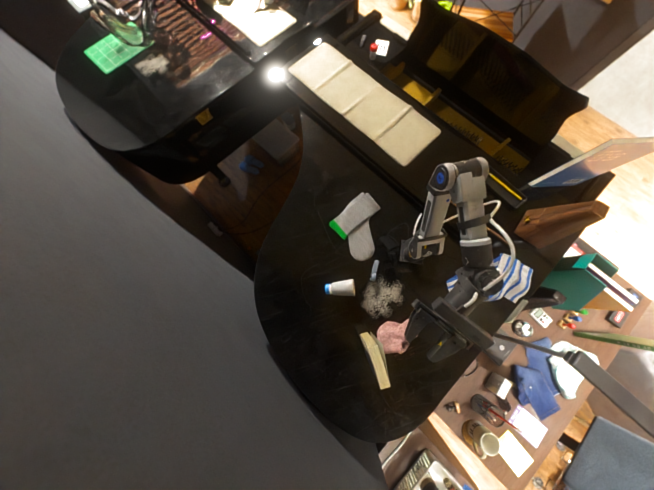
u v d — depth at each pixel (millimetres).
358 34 1121
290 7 1073
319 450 593
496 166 862
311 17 1139
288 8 1072
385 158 875
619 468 908
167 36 1070
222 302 813
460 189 433
